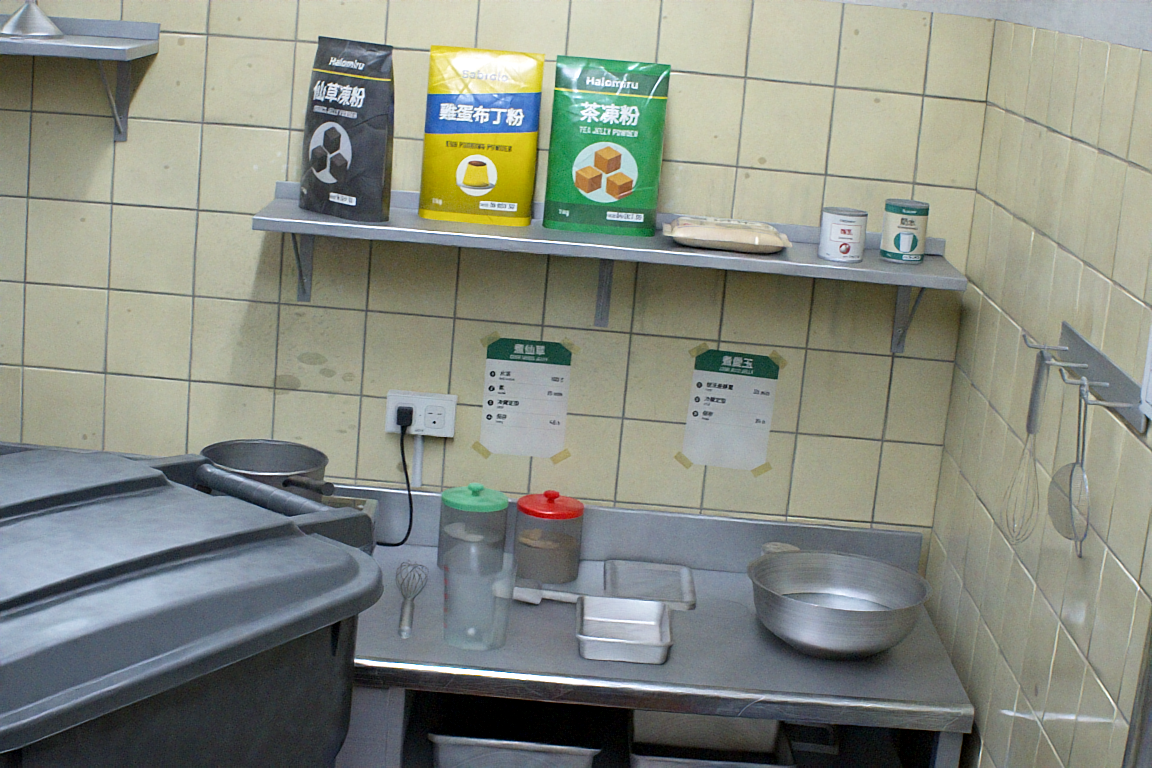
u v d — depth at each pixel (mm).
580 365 3431
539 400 3446
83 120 3351
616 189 3245
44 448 3455
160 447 3483
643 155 3237
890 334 3406
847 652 3027
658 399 3442
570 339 3421
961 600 3176
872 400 3433
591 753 3100
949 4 3272
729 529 3458
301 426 3468
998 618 2902
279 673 2132
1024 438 2846
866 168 3340
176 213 3385
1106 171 2504
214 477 2545
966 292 3358
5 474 2352
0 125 3356
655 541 3467
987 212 3235
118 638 1965
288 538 2278
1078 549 2491
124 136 3350
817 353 3416
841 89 3310
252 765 2137
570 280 3397
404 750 3192
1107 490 2382
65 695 1892
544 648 3030
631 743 3145
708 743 3297
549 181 3257
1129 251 2371
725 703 2914
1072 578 2507
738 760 3258
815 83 3309
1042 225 2838
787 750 3187
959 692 2977
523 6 3291
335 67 3199
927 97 3311
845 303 3395
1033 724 2630
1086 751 2356
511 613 3174
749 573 3115
